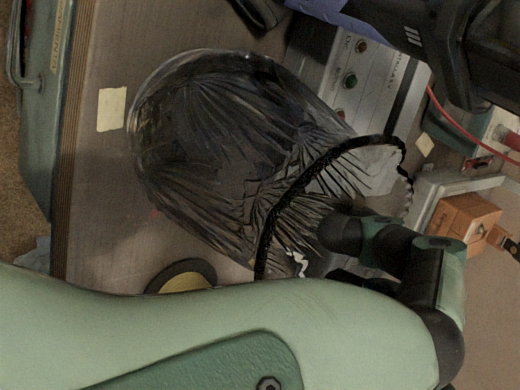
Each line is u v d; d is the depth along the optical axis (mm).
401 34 221
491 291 805
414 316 78
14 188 939
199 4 314
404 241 129
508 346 787
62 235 351
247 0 298
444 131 517
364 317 70
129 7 286
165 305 60
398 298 97
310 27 353
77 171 321
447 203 562
